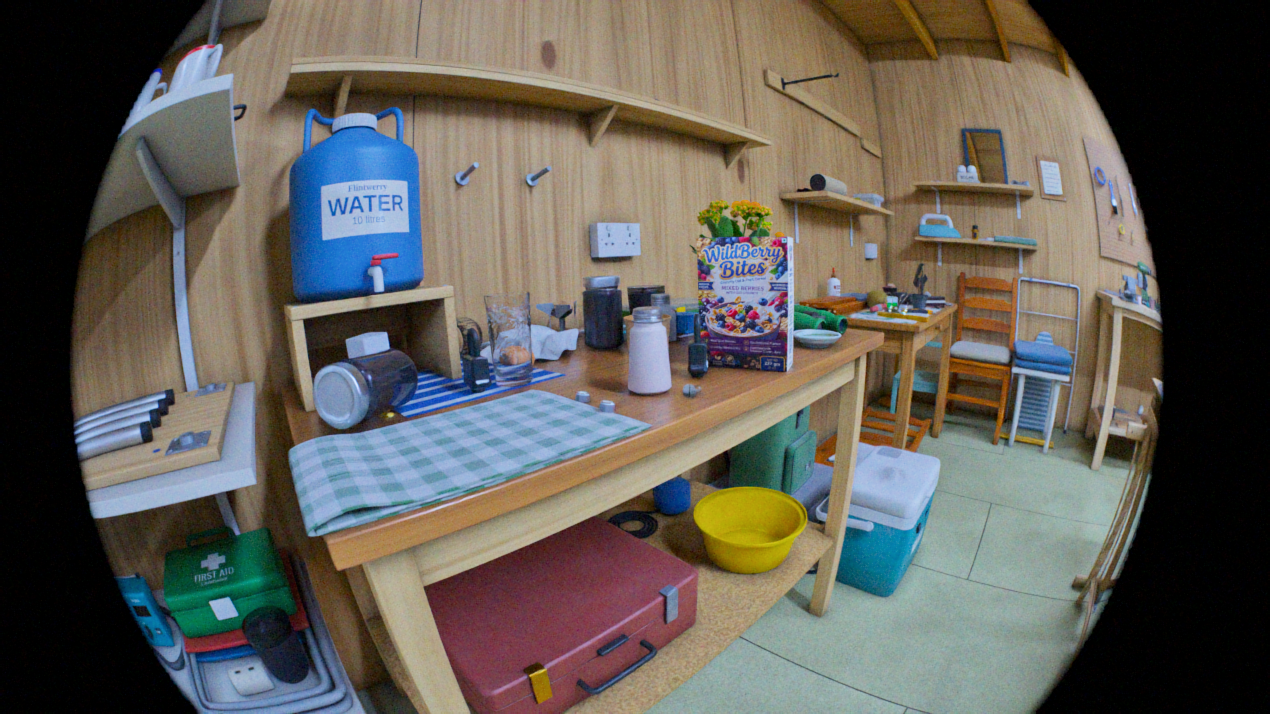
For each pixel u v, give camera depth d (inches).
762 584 37.54
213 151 16.25
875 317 64.39
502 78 33.18
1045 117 65.27
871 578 46.87
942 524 57.52
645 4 47.64
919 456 52.79
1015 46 62.82
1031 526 49.56
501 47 37.34
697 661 29.52
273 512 29.81
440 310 28.81
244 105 19.70
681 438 20.71
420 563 15.01
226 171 20.40
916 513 43.20
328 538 11.29
